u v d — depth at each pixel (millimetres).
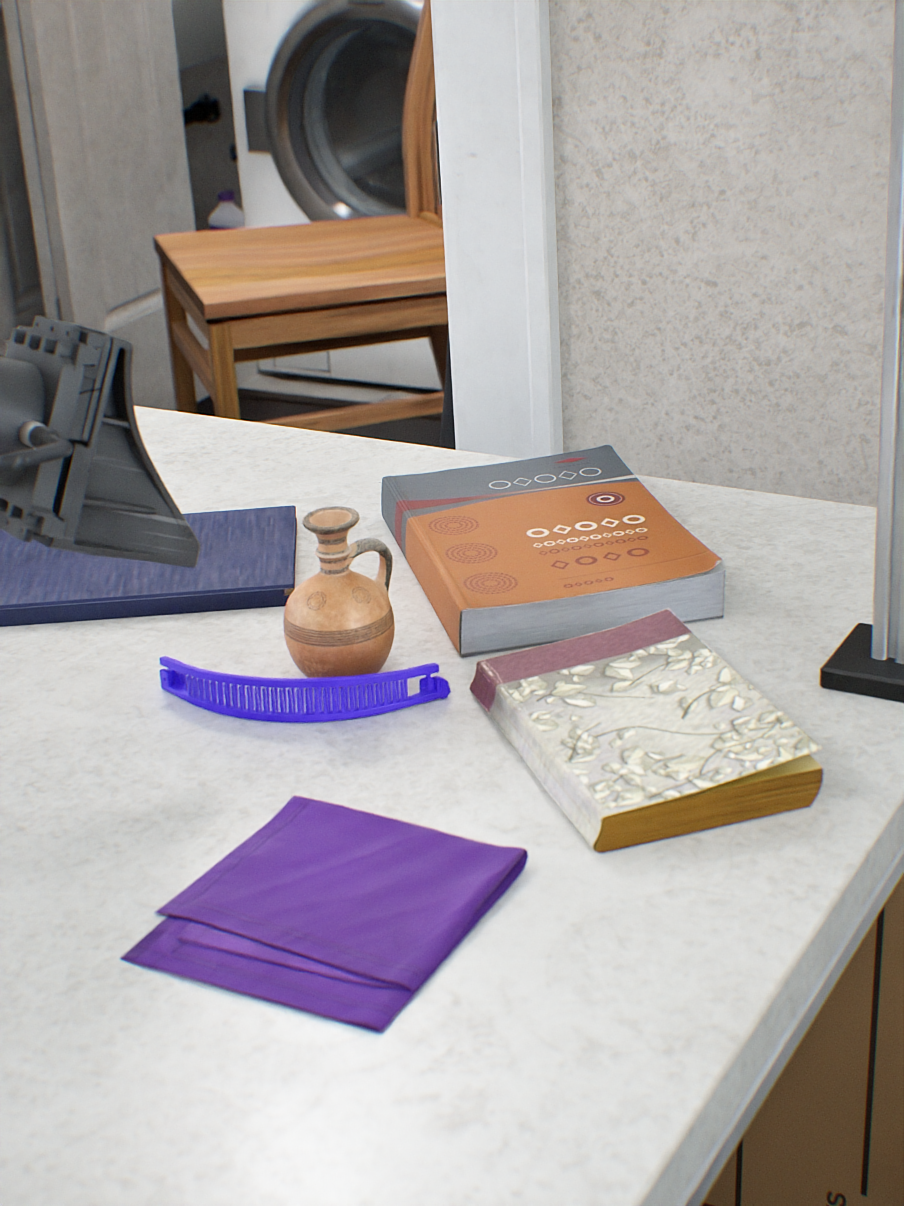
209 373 3037
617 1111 706
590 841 864
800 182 1299
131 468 933
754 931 804
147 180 3623
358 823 889
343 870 855
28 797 938
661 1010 759
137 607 1118
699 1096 711
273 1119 712
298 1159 692
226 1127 710
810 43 1260
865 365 1327
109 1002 783
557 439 1449
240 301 2896
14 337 932
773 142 1296
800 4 1253
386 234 3262
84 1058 751
